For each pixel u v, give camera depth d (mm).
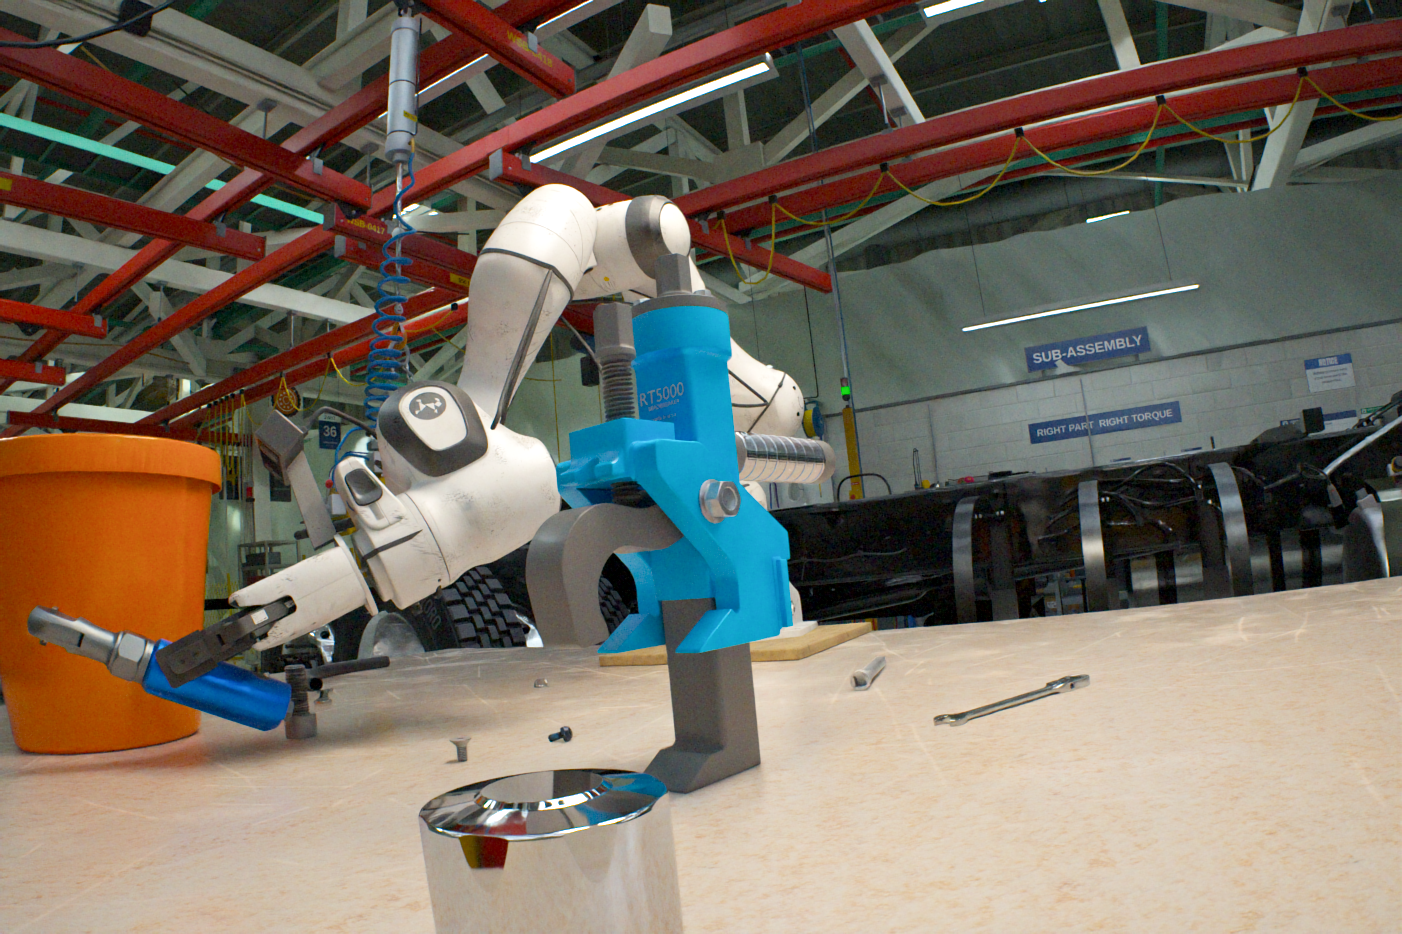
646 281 974
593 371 7835
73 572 578
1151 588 3265
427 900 288
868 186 6074
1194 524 2388
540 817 209
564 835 199
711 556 458
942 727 520
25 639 562
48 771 503
